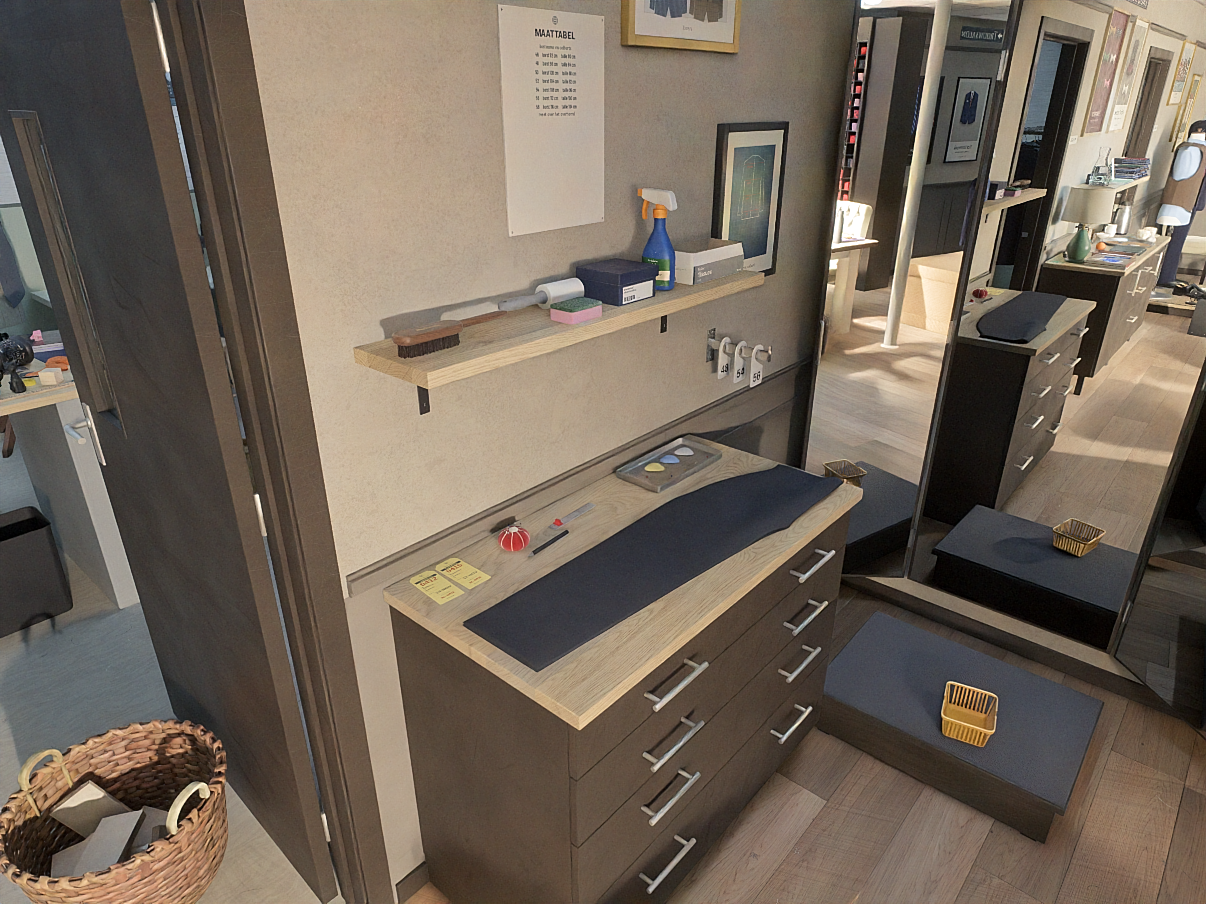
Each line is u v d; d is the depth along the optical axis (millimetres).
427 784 1804
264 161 1189
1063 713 2304
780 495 1976
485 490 1770
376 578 1573
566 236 1742
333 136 1273
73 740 2431
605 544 1764
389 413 1510
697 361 2296
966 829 2136
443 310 1540
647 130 1849
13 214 4582
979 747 2183
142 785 2110
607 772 1448
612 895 1610
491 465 1762
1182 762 2353
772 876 2007
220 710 2049
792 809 2196
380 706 1707
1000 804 2134
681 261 1877
